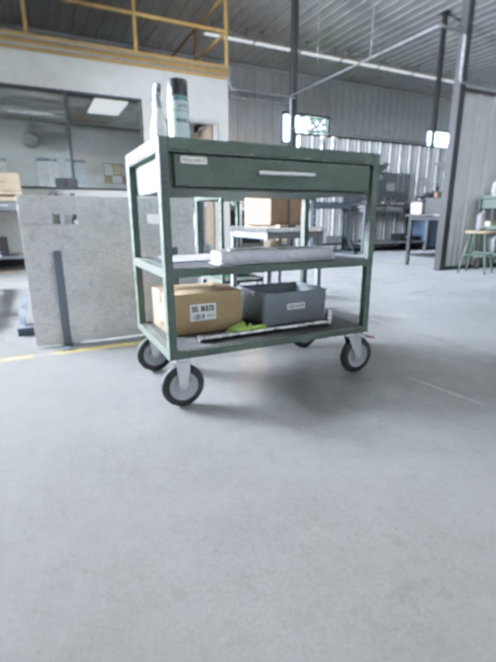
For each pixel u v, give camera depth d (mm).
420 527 936
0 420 1433
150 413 1482
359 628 706
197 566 832
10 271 5404
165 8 8124
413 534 915
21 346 2256
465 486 1078
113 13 8320
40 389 1691
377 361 2013
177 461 1191
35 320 2196
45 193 5991
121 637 692
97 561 845
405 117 13676
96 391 1671
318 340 2357
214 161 1342
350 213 8349
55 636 694
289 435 1331
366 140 8092
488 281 4504
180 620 721
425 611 737
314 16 8458
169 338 1414
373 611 737
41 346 2255
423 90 13393
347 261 1668
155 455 1221
